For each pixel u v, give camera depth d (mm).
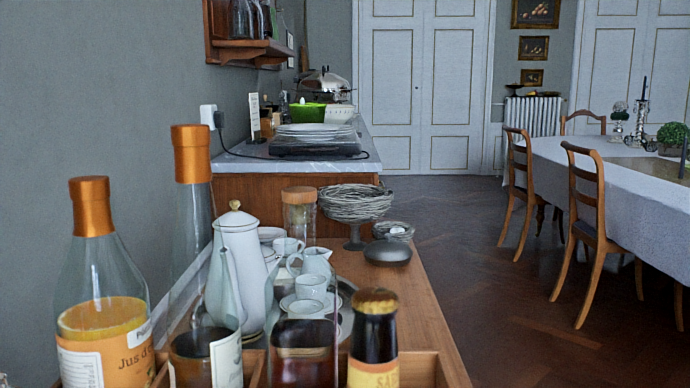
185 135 475
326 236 1686
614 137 3821
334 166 1615
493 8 6275
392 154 6685
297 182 1648
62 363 507
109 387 505
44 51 813
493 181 6289
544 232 4202
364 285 1152
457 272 3345
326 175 1637
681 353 2351
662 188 2249
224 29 1961
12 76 735
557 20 6290
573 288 3082
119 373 507
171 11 1406
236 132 2233
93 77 970
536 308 2817
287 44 4122
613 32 6362
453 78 6481
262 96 2933
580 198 2611
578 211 2775
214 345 505
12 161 734
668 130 3108
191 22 1588
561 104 6541
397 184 6138
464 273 3327
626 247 2283
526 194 3501
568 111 6553
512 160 3658
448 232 4214
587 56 6418
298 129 1848
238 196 1658
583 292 3024
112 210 1047
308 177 1645
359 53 6400
